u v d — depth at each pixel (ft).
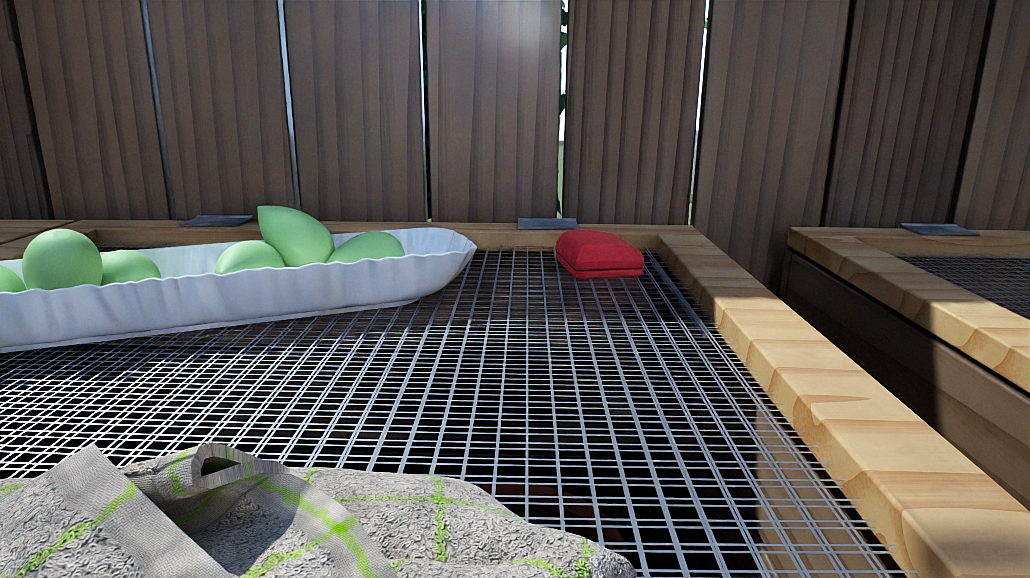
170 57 2.164
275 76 2.177
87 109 2.221
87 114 2.227
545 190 2.278
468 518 0.588
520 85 2.171
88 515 0.451
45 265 1.129
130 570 0.428
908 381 1.456
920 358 1.412
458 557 0.555
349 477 0.655
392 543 0.557
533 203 2.293
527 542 0.571
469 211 2.306
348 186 2.288
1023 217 2.269
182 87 2.193
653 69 2.147
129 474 0.493
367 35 2.132
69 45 2.156
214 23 2.128
